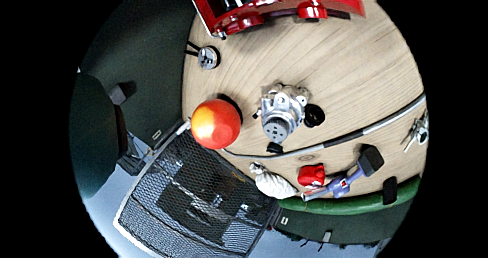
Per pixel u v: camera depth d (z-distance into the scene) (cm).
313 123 19.1
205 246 44.6
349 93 14.5
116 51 5.3
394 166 11.2
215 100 27.0
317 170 32.4
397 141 9.0
